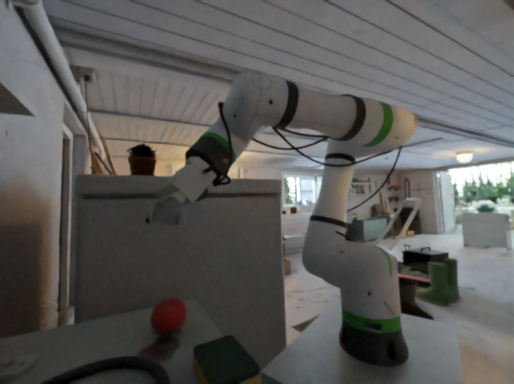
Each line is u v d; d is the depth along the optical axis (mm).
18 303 929
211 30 1209
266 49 1370
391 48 1396
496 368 1371
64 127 1965
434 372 491
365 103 574
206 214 727
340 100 558
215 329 459
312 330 669
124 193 631
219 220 744
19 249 932
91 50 1250
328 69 1596
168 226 398
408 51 1430
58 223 1452
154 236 654
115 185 620
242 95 463
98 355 389
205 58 1435
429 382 465
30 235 1040
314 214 777
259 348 772
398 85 1849
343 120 560
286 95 488
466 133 3125
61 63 1217
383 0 1060
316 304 2317
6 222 833
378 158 4958
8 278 851
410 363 521
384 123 590
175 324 420
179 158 4314
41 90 1158
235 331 739
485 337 1680
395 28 1234
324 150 4043
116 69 1400
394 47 1388
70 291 2154
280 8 1085
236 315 745
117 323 496
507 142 3787
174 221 461
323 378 485
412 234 6464
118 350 401
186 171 462
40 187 1149
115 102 1986
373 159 5055
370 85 1834
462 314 2023
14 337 453
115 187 620
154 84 1714
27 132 1003
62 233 2090
